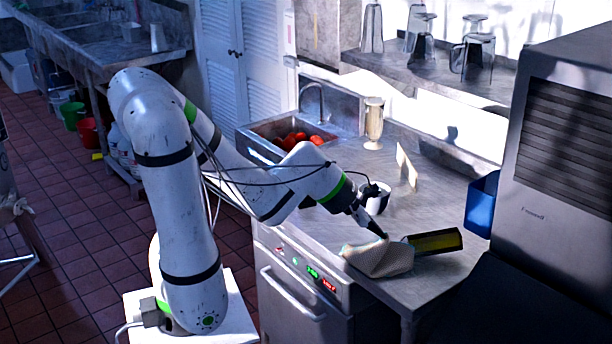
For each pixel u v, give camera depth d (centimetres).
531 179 125.0
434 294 140.0
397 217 171.1
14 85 541.2
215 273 113.0
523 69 118.5
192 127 115.4
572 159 115.5
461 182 188.8
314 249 163.4
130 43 359.2
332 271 161.9
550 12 154.0
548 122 117.4
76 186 378.8
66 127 460.5
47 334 257.0
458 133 193.8
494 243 139.5
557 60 111.9
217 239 319.5
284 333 199.8
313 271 169.7
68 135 453.8
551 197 122.4
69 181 385.2
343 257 152.9
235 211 345.3
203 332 117.0
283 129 254.5
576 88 110.3
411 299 138.6
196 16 321.8
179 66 366.2
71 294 281.1
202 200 117.9
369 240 161.0
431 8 186.8
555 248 125.5
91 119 436.0
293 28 235.7
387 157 206.6
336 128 240.7
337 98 236.7
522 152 124.7
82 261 304.8
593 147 110.8
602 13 143.4
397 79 171.2
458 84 157.4
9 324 263.5
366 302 164.5
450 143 198.1
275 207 135.0
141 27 384.1
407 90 201.5
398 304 138.4
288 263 181.8
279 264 186.3
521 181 126.9
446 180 190.3
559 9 152.0
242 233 324.1
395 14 200.5
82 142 428.9
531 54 116.0
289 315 192.0
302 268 174.9
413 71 168.4
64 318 265.9
